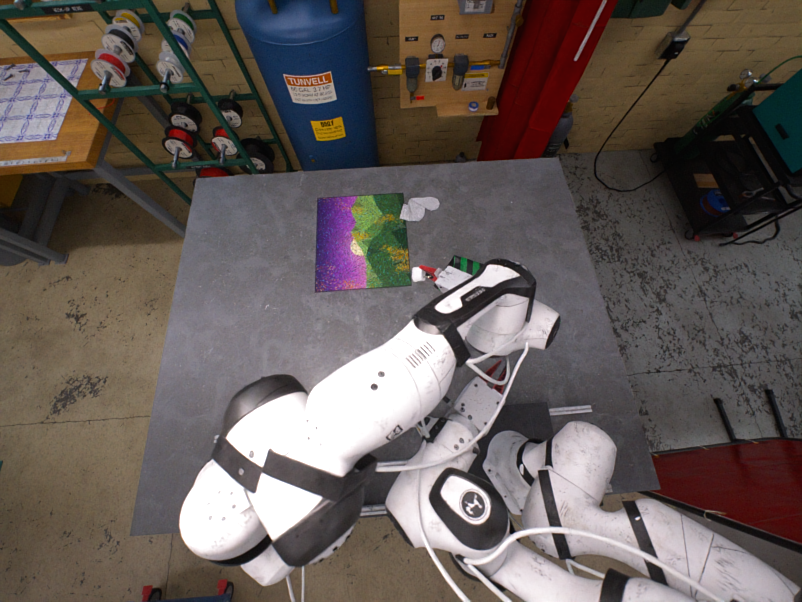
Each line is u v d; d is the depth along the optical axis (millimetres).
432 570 1512
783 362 1865
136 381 1814
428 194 1236
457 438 492
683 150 2082
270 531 305
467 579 1500
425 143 2217
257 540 377
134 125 1884
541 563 428
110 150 2039
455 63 1345
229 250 1146
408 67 1341
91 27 1393
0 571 1494
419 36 1302
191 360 1007
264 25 1053
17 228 2008
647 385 1818
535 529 362
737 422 1748
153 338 1903
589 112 2071
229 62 1594
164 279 2039
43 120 1320
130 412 1755
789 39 1691
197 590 1478
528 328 533
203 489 337
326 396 309
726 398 1793
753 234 2177
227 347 1023
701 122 2047
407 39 1309
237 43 1515
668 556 419
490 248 1153
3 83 1401
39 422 1733
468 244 1158
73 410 1757
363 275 1110
